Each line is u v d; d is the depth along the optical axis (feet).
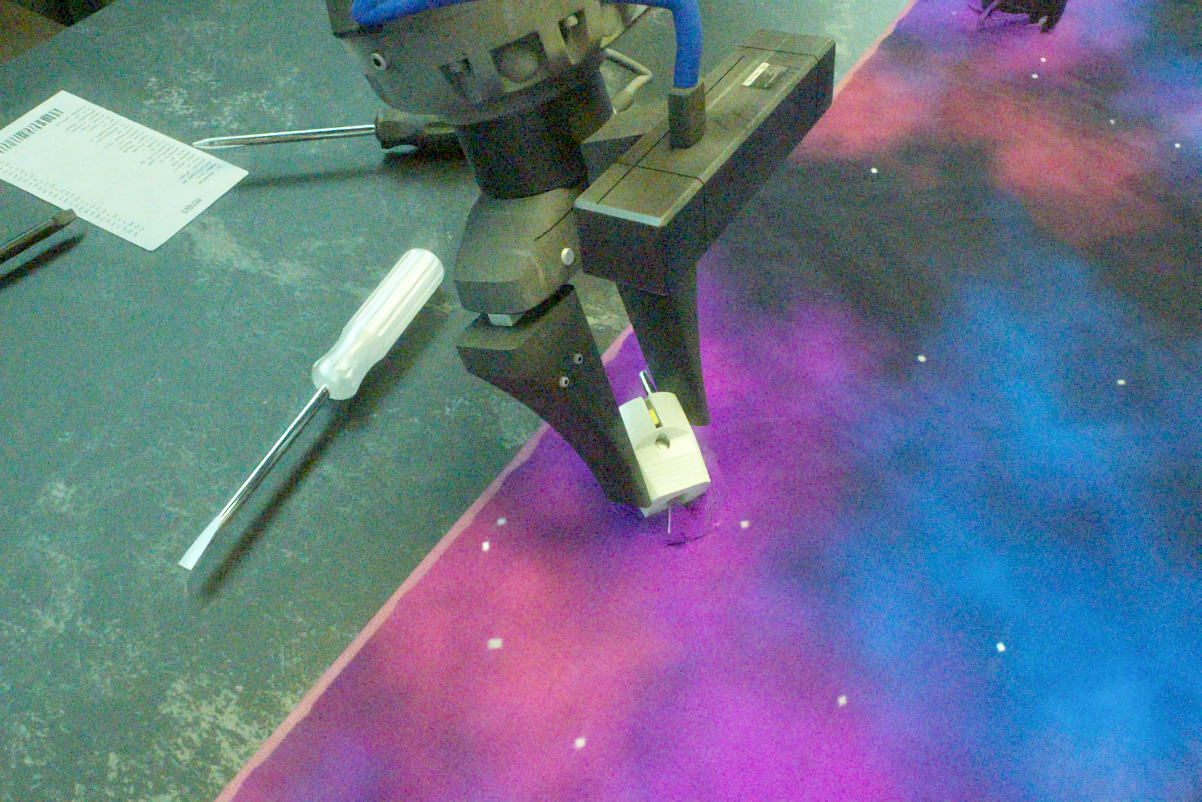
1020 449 1.537
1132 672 1.317
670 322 1.392
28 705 1.269
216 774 1.221
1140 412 1.585
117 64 2.119
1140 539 1.442
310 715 1.264
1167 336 1.686
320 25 2.222
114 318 1.676
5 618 1.342
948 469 1.511
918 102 2.077
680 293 1.373
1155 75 2.151
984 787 1.223
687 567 1.399
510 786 1.214
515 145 1.109
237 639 1.329
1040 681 1.307
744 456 1.512
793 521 1.444
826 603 1.369
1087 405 1.592
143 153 1.938
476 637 1.332
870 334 1.677
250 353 1.634
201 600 1.363
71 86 2.069
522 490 1.476
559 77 1.068
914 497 1.480
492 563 1.401
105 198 1.856
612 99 1.294
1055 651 1.334
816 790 1.217
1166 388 1.616
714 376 1.616
